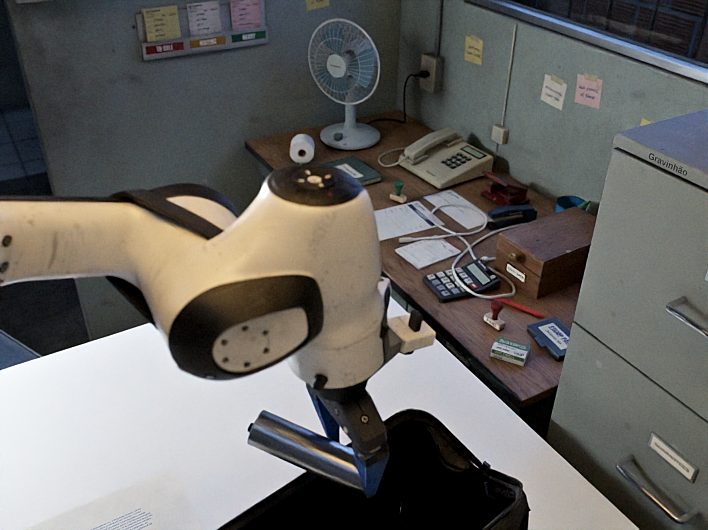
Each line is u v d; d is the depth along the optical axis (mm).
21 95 4601
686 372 984
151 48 2077
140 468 1097
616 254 1040
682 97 1587
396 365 1305
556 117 1946
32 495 1052
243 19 2189
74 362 1301
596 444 1193
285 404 1217
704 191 885
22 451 1123
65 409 1201
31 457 1113
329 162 2182
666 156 919
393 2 2438
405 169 2195
